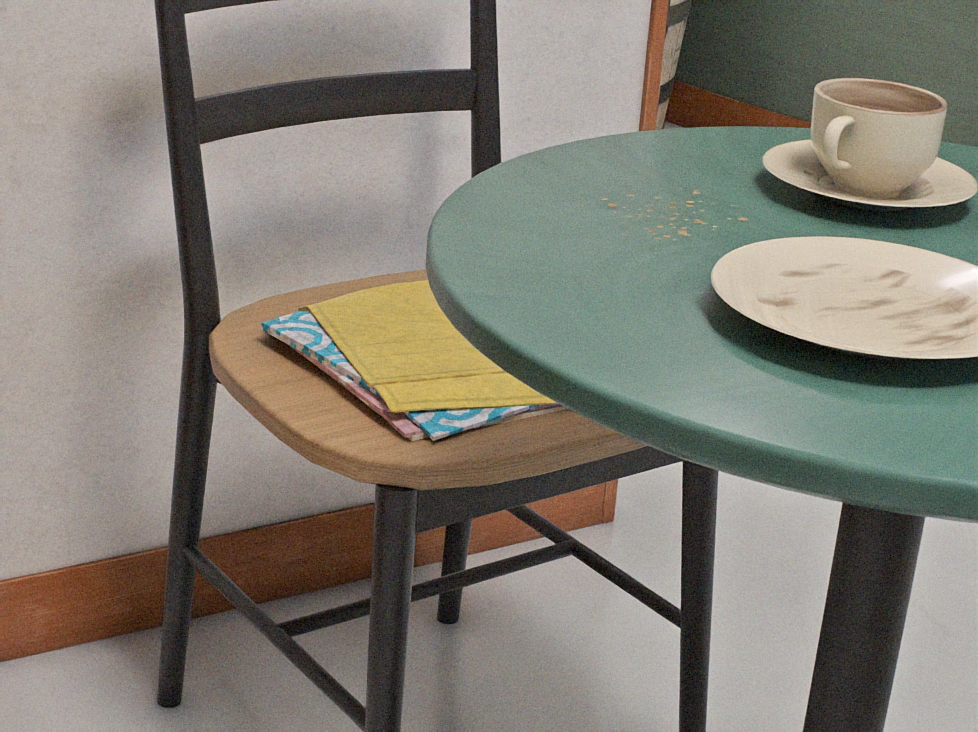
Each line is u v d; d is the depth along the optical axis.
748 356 0.954
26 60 1.719
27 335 1.829
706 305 1.018
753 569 2.254
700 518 1.669
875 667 1.190
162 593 2.024
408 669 1.998
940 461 0.852
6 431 1.856
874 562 1.159
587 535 2.308
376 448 1.469
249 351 1.630
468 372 1.551
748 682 2.017
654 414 0.885
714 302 1.023
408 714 1.918
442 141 2.001
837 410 0.898
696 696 1.743
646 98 2.116
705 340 0.971
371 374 1.534
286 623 1.680
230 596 1.726
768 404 0.899
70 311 1.844
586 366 0.928
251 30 1.831
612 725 1.924
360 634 2.057
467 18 1.958
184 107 1.637
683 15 3.722
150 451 1.956
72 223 1.809
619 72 2.091
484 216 1.133
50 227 1.798
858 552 1.162
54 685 1.918
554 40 2.027
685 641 1.725
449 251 1.071
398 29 1.919
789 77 3.837
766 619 2.145
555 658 2.038
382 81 1.785
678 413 0.883
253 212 1.912
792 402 0.904
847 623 1.182
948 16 3.551
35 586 1.935
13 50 1.709
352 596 2.132
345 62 1.901
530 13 1.997
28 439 1.873
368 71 1.920
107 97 1.777
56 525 1.929
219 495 2.024
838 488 0.850
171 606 1.835
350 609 1.714
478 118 1.832
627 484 2.446
